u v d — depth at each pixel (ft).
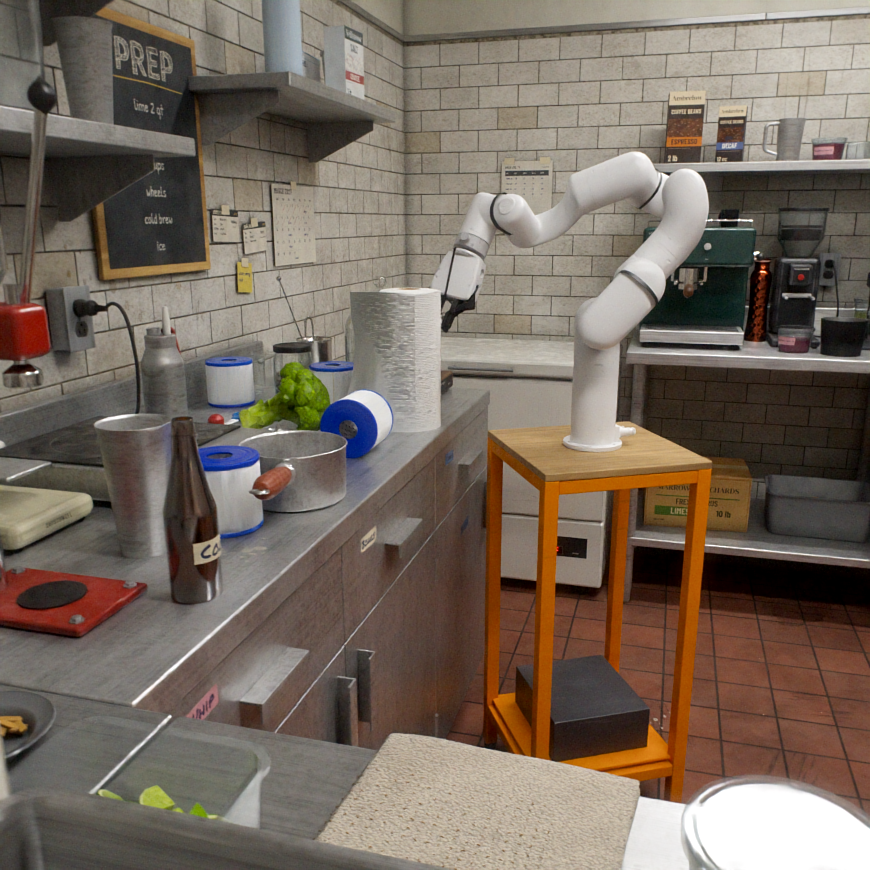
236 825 1.089
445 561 5.958
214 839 1.076
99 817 1.120
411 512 5.052
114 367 5.581
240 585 3.203
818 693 7.883
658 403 10.985
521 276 11.042
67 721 2.332
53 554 3.506
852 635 8.985
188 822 1.094
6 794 1.192
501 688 7.980
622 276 5.282
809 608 9.613
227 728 2.298
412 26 10.603
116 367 5.601
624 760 6.116
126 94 5.413
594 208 5.710
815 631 9.074
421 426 5.535
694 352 8.861
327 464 4.003
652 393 10.972
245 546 3.588
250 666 3.148
